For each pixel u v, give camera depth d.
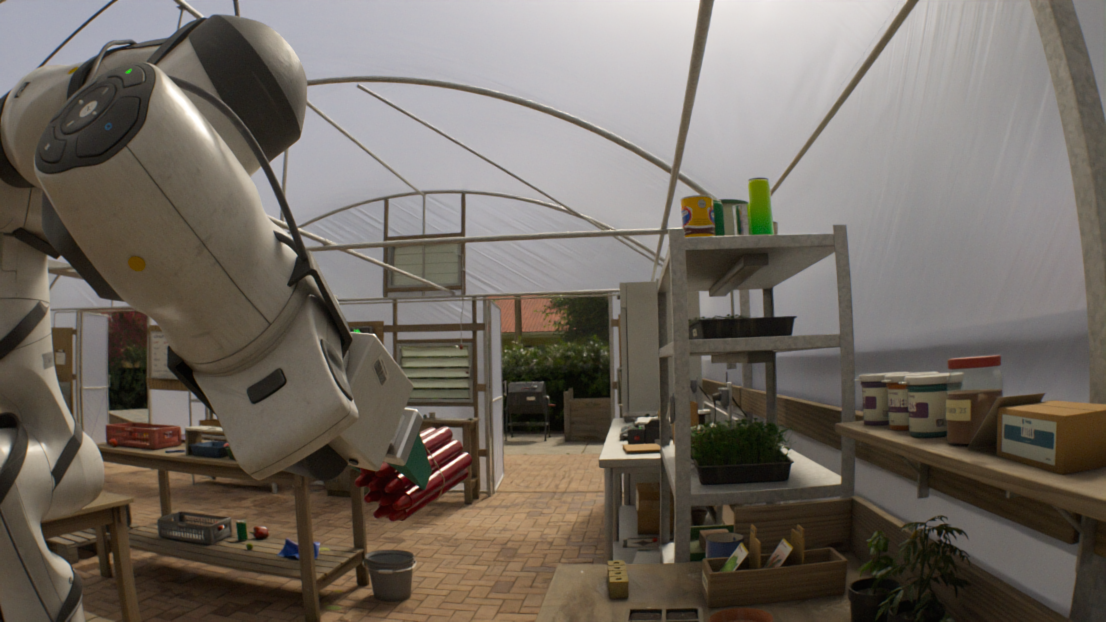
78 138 0.227
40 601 0.513
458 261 7.019
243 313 0.299
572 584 1.330
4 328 0.558
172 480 6.658
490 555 4.458
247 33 0.341
